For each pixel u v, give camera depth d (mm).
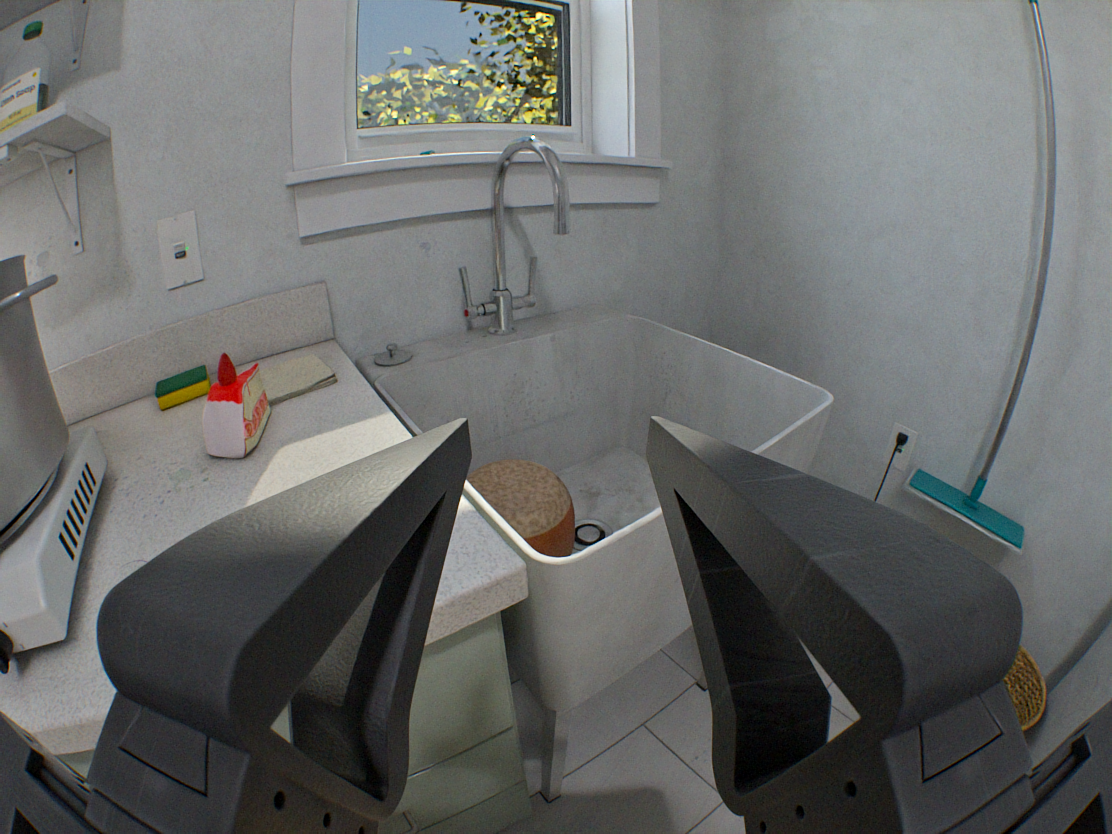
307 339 726
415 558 76
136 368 552
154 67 391
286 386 573
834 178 924
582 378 981
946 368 824
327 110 596
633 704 1045
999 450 730
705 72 1011
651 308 1221
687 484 78
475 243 872
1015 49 363
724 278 1320
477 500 461
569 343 932
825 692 56
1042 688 496
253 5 438
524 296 906
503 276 853
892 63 653
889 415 989
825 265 1035
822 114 873
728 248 1273
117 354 522
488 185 820
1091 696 295
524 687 1105
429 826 497
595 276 1073
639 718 1006
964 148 606
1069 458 554
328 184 655
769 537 50
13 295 171
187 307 601
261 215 623
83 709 148
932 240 766
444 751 415
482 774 492
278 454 439
